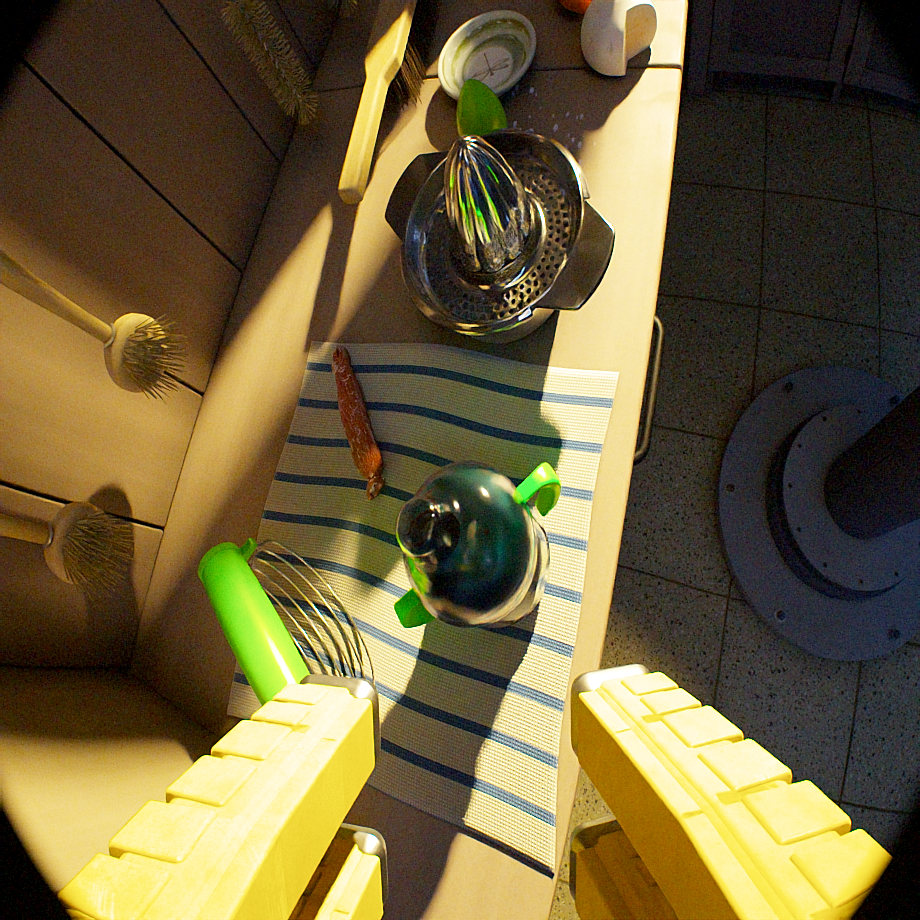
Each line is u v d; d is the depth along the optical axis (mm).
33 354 310
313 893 87
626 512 1150
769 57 1161
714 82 1341
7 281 241
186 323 431
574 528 320
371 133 398
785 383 1053
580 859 96
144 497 414
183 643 403
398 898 299
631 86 390
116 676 392
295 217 482
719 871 52
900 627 866
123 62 331
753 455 1044
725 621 1026
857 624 898
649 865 69
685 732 78
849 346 1065
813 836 53
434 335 393
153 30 348
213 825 61
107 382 368
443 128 445
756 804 60
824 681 931
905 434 602
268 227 492
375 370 402
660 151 367
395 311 412
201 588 410
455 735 313
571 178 322
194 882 51
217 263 453
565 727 294
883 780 840
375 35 423
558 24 433
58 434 336
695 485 1114
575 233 319
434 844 301
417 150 449
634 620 1089
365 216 450
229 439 439
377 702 101
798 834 53
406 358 395
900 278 1053
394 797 315
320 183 482
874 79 1065
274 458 417
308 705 93
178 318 423
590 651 300
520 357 364
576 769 287
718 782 66
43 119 285
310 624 363
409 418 381
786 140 1231
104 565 305
